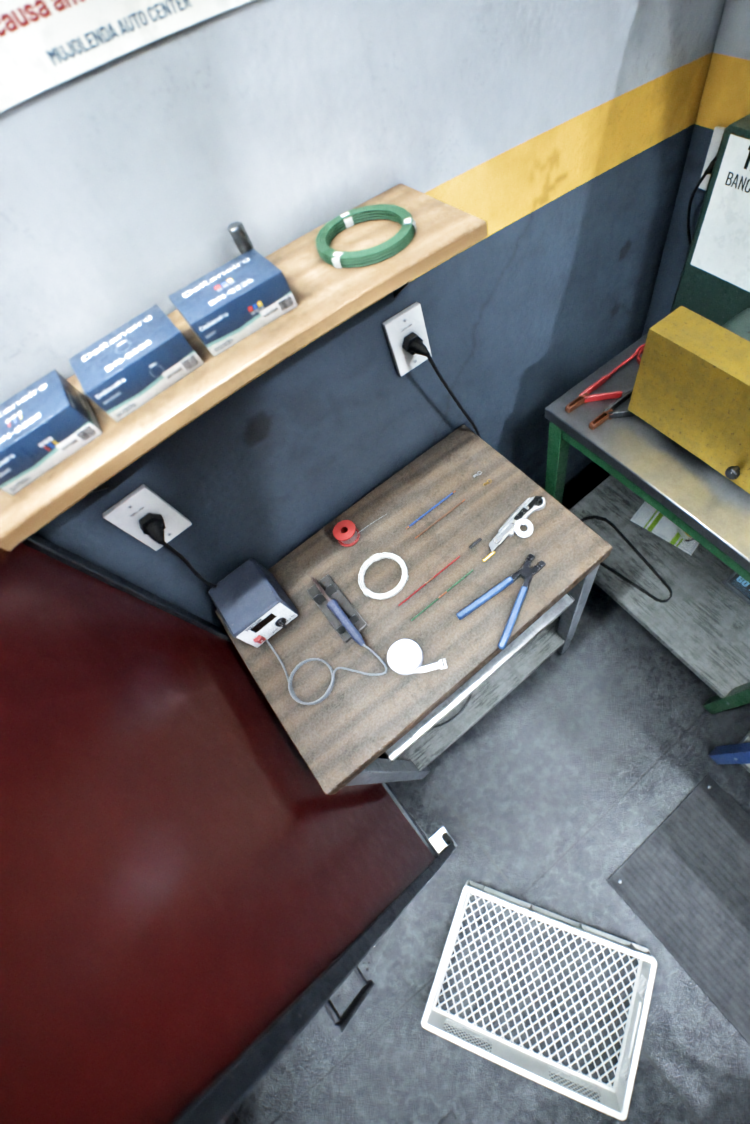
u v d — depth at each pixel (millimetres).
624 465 1016
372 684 873
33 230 415
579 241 946
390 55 504
